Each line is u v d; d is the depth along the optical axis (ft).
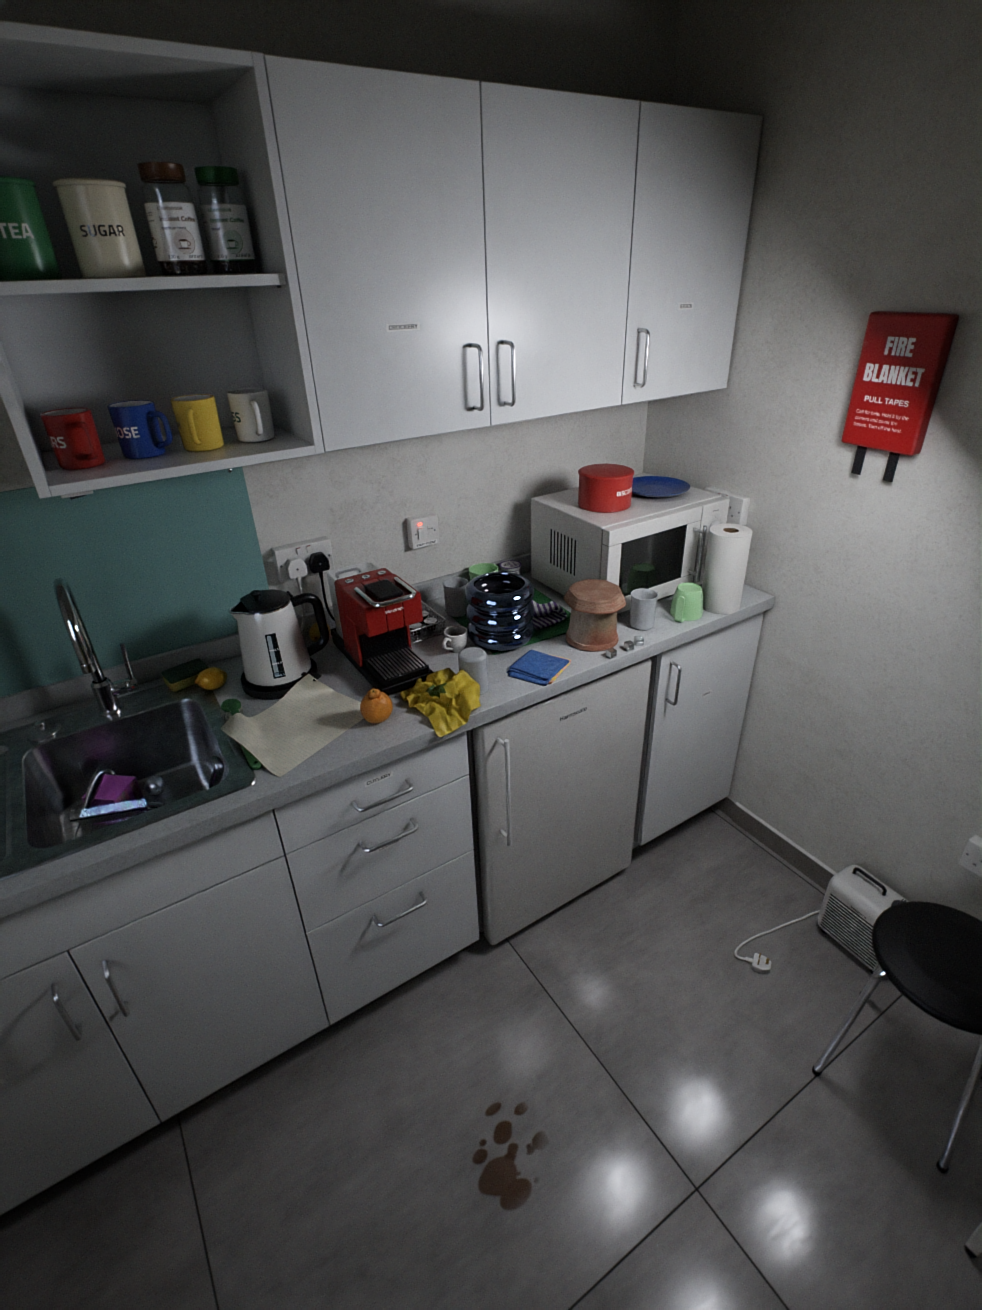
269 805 4.239
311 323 4.075
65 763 4.858
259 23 4.176
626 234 5.014
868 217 4.870
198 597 5.395
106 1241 4.630
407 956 5.765
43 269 3.538
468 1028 5.861
